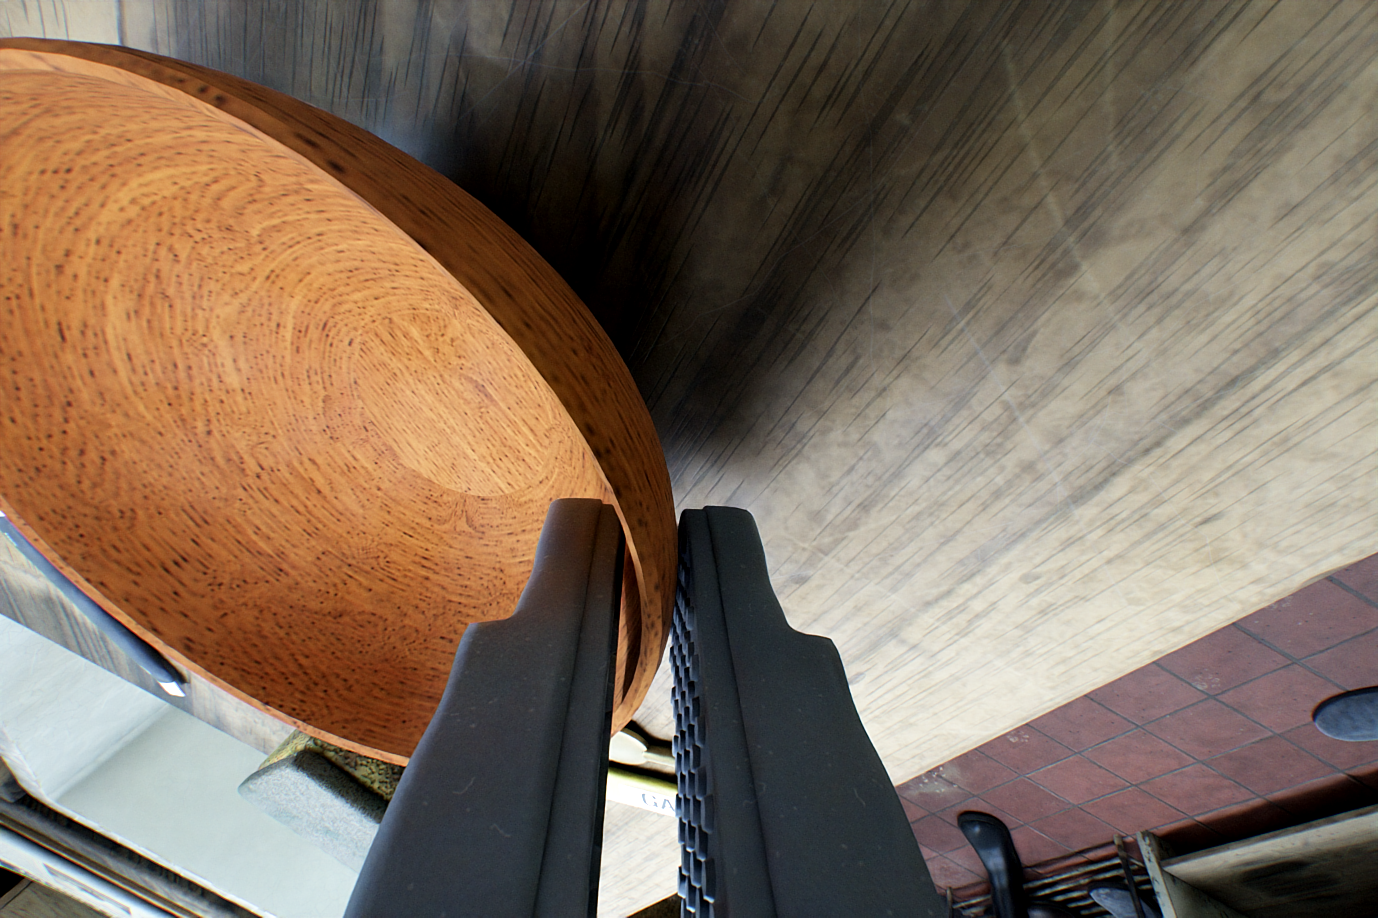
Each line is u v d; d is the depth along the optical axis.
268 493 0.129
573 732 0.051
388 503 0.135
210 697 0.268
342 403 0.126
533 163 0.097
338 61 0.097
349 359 0.120
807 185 0.088
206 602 0.122
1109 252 0.082
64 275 0.091
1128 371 0.090
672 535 0.074
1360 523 0.093
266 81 0.102
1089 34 0.071
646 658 0.074
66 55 0.050
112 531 0.113
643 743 0.179
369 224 0.090
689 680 0.068
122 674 0.283
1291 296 0.079
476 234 0.056
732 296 0.100
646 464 0.066
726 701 0.056
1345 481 0.090
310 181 0.082
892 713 0.147
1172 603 0.109
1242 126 0.072
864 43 0.077
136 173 0.080
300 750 0.210
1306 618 1.028
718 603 0.070
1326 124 0.069
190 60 0.104
